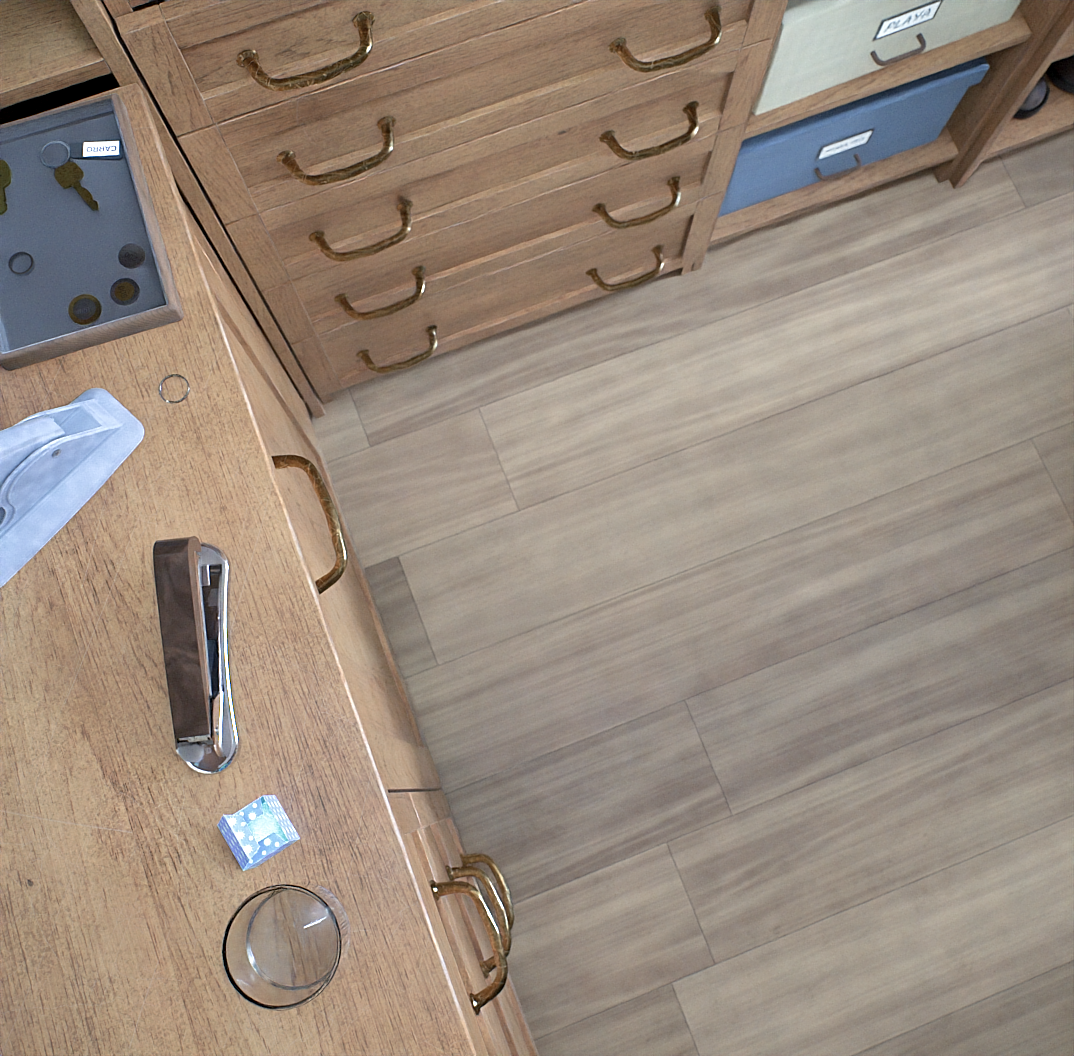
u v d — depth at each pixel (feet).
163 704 2.812
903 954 5.493
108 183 3.097
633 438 6.062
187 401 2.987
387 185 4.181
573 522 5.957
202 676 2.615
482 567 5.901
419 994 2.667
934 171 6.403
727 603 5.867
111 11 3.008
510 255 5.102
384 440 6.050
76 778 2.771
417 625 5.831
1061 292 6.264
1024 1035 5.415
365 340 5.437
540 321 6.206
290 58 3.380
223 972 2.675
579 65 3.965
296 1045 2.641
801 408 6.105
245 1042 2.641
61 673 2.828
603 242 5.337
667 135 4.608
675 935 5.505
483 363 6.150
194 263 3.074
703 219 5.514
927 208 6.372
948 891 5.559
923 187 6.401
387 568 5.896
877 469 6.032
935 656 5.814
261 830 2.745
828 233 6.334
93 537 2.905
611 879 5.561
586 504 5.979
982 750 5.710
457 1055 2.638
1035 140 6.162
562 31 3.705
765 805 5.644
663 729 5.723
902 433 6.078
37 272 3.037
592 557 5.916
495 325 5.789
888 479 6.021
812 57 4.781
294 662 2.837
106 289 3.028
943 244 6.324
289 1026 2.650
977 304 6.245
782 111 5.073
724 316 6.220
